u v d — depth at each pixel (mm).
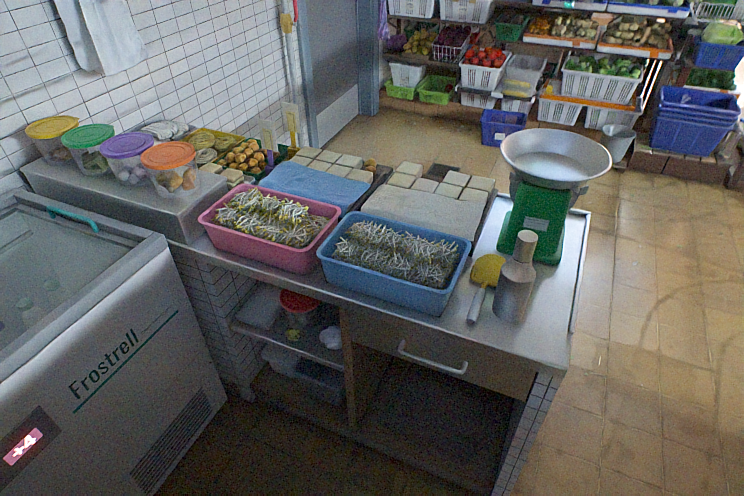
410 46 3509
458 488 1548
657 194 2885
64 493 1137
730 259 2415
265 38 2316
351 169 1458
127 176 1298
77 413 1109
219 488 1555
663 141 2976
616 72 3067
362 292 1119
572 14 3066
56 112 1466
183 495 1539
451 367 1139
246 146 1615
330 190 1357
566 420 1732
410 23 4032
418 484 1559
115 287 1116
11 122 1355
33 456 1022
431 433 1546
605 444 1660
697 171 2964
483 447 1542
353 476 1581
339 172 1439
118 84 1639
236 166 1551
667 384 1846
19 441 981
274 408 1780
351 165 1472
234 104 2231
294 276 1180
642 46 2951
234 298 1493
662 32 2841
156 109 1817
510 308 1030
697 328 2064
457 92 3570
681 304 2175
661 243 2519
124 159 1427
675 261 2406
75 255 1402
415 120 3730
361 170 1446
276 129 2611
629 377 1873
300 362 1640
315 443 1672
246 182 1518
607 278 2314
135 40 1558
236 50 2146
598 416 1743
